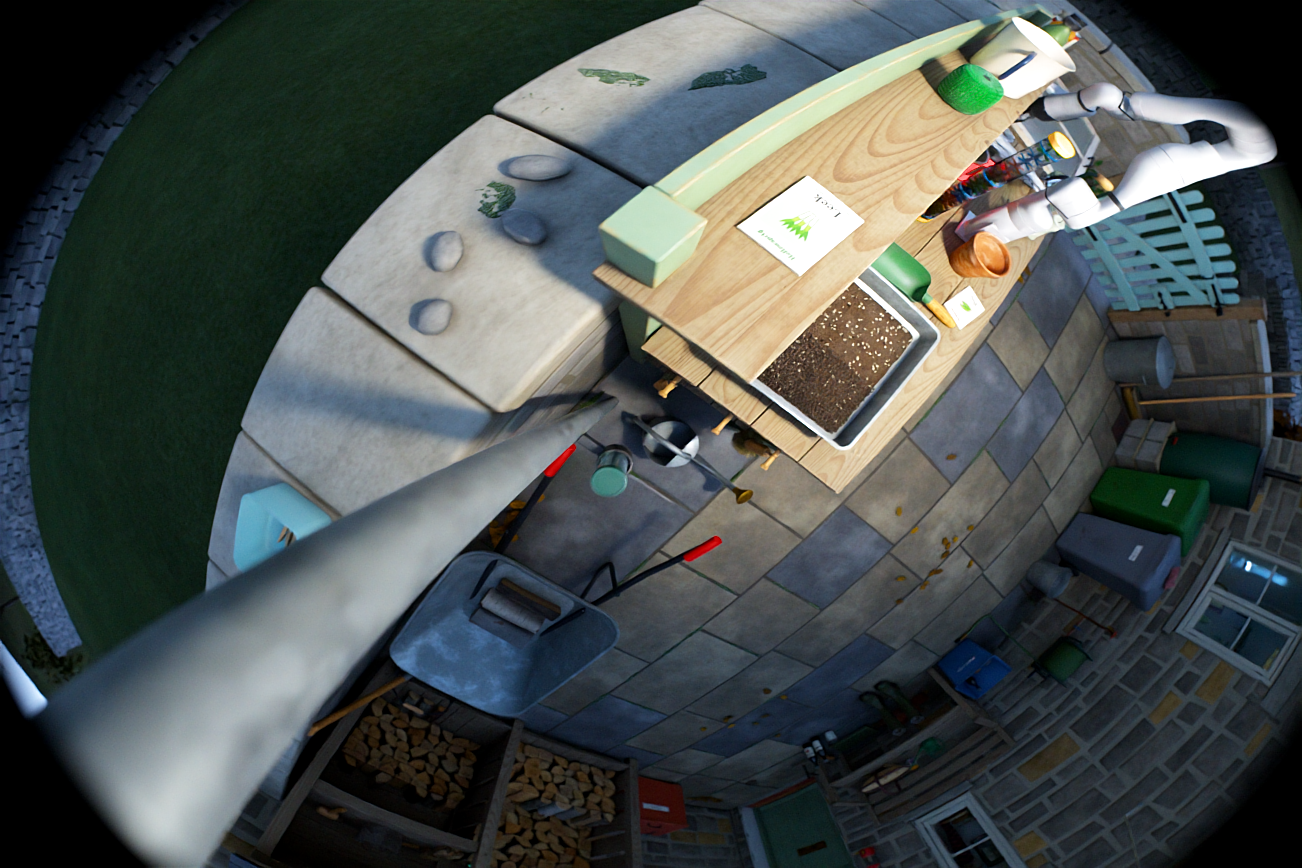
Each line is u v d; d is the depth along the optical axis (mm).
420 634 1223
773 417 721
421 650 1218
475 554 1051
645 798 1988
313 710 53
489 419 414
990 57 188
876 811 1672
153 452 1326
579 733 2035
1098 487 1876
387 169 1165
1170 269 892
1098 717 1122
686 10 254
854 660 2030
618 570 1723
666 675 1923
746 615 1848
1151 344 1267
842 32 272
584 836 1532
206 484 1444
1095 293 1551
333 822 833
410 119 1085
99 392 1091
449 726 1848
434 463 413
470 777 1581
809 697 2090
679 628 1836
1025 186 606
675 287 315
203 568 1571
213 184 926
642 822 1773
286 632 55
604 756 2118
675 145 337
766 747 2231
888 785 1885
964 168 290
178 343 1197
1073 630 1735
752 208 299
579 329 394
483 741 1901
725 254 310
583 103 308
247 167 959
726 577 1776
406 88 1002
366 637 80
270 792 708
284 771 628
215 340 1252
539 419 983
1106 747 915
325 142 1034
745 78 307
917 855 1163
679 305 320
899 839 1377
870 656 2038
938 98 257
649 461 1606
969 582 1967
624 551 1700
